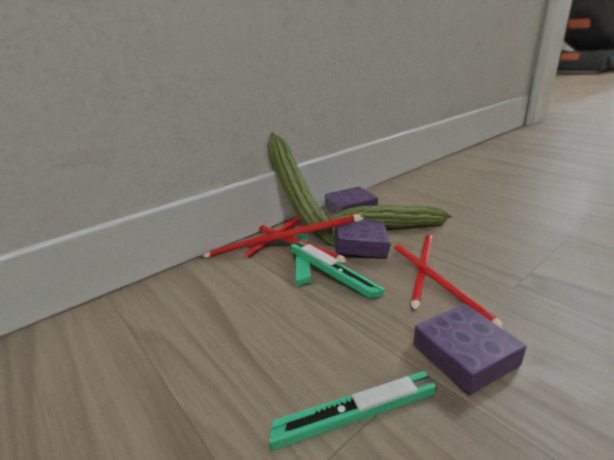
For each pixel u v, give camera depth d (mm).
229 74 506
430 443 282
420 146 829
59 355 389
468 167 836
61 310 451
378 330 394
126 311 448
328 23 584
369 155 727
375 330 394
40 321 440
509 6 908
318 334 394
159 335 407
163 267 520
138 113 449
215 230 555
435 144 866
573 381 323
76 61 394
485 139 1017
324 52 596
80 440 302
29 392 348
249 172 576
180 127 486
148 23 426
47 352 393
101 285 472
